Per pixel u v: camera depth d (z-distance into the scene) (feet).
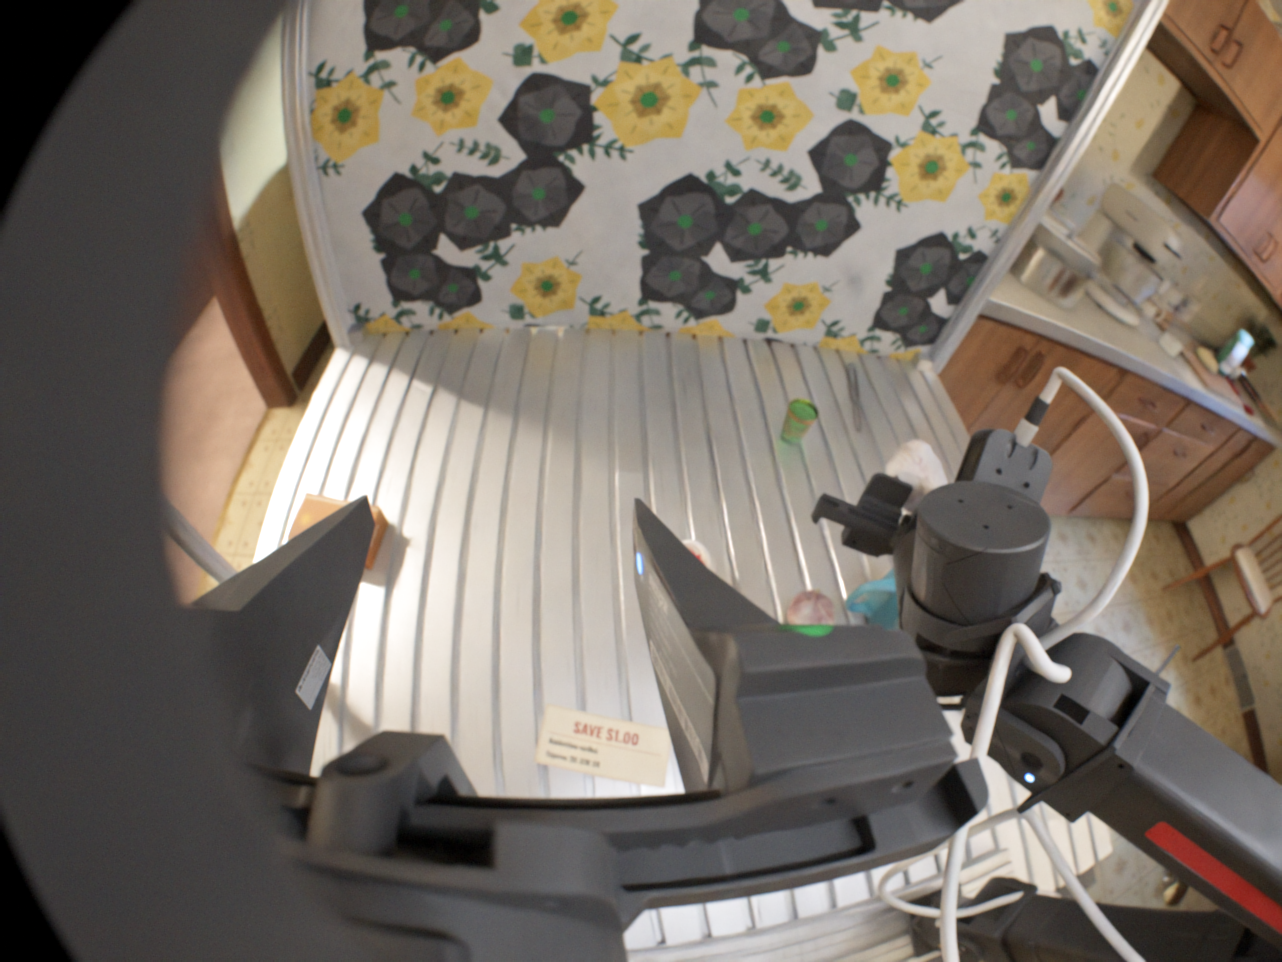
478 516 1.778
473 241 1.878
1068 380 0.734
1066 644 0.704
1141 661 5.562
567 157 1.663
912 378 2.996
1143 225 3.172
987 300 2.592
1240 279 4.638
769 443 2.417
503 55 1.181
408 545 1.629
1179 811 0.442
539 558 1.805
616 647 1.675
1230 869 0.362
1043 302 3.186
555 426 2.097
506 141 1.517
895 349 3.001
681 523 2.007
